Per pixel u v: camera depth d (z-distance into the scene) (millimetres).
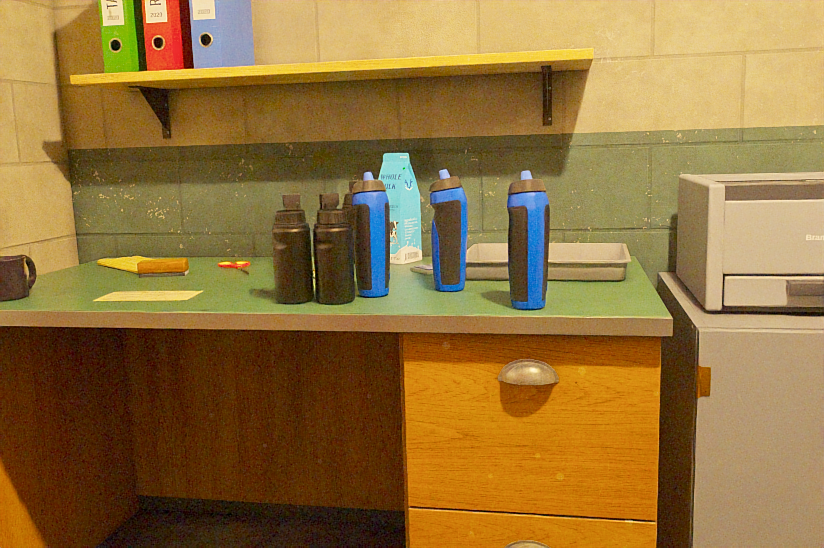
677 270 1813
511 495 1407
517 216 1326
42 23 2077
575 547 1400
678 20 1832
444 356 1387
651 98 1872
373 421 2135
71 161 2186
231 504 2273
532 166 1951
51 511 1932
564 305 1389
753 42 1810
